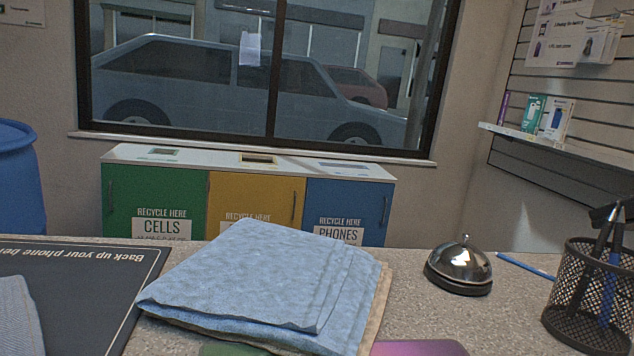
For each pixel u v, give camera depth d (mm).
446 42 2038
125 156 1614
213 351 328
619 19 1389
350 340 339
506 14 1999
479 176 2149
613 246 423
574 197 1520
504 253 616
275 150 1974
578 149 1332
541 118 1641
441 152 2158
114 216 1628
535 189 1744
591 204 1446
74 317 349
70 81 1744
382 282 467
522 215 1811
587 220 1479
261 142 2021
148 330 349
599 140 1432
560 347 400
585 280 429
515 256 610
